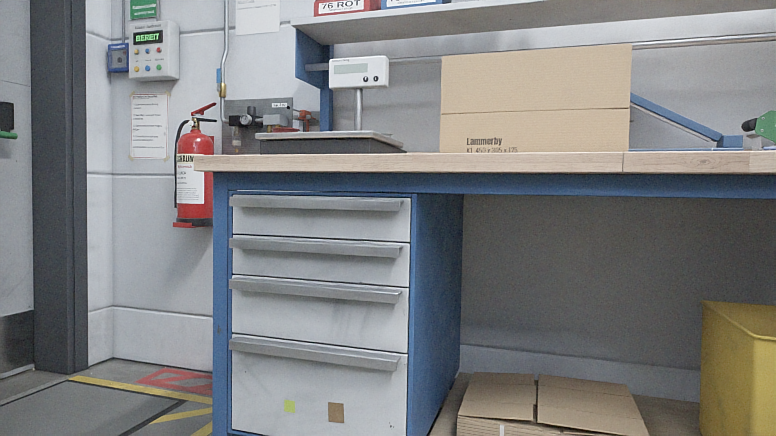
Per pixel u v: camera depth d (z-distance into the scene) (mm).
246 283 1215
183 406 1855
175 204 2079
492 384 1463
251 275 1263
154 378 2124
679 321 1625
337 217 1171
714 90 1572
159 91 2227
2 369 2073
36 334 2190
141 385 2046
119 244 2328
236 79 2103
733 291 1575
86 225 2197
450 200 1525
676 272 1622
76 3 2118
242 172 1250
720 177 932
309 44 1797
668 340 1636
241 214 1251
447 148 1288
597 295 1698
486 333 1818
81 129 2159
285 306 1222
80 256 2173
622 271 1671
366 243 1151
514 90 1232
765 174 911
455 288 1665
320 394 1201
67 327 2134
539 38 1726
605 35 1662
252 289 1210
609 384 1452
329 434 1198
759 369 1012
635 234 1655
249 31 2074
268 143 1378
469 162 1028
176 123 2205
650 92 1627
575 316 1722
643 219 1646
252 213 1242
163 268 2255
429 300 1277
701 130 1461
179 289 2232
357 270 1161
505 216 1783
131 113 2277
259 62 2066
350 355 1138
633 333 1668
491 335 1813
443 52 1830
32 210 2172
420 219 1155
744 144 1552
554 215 1732
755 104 1539
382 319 1146
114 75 2302
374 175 1142
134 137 2277
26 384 2035
